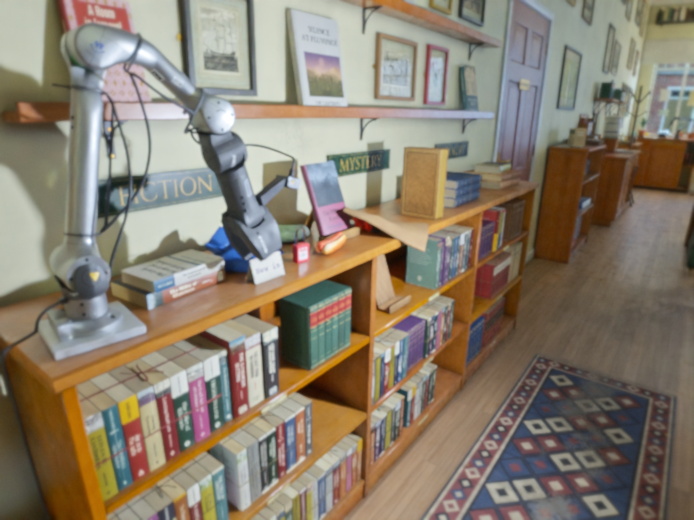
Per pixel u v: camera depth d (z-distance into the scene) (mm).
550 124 3928
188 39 1057
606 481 1652
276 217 1448
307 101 1356
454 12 2118
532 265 4088
